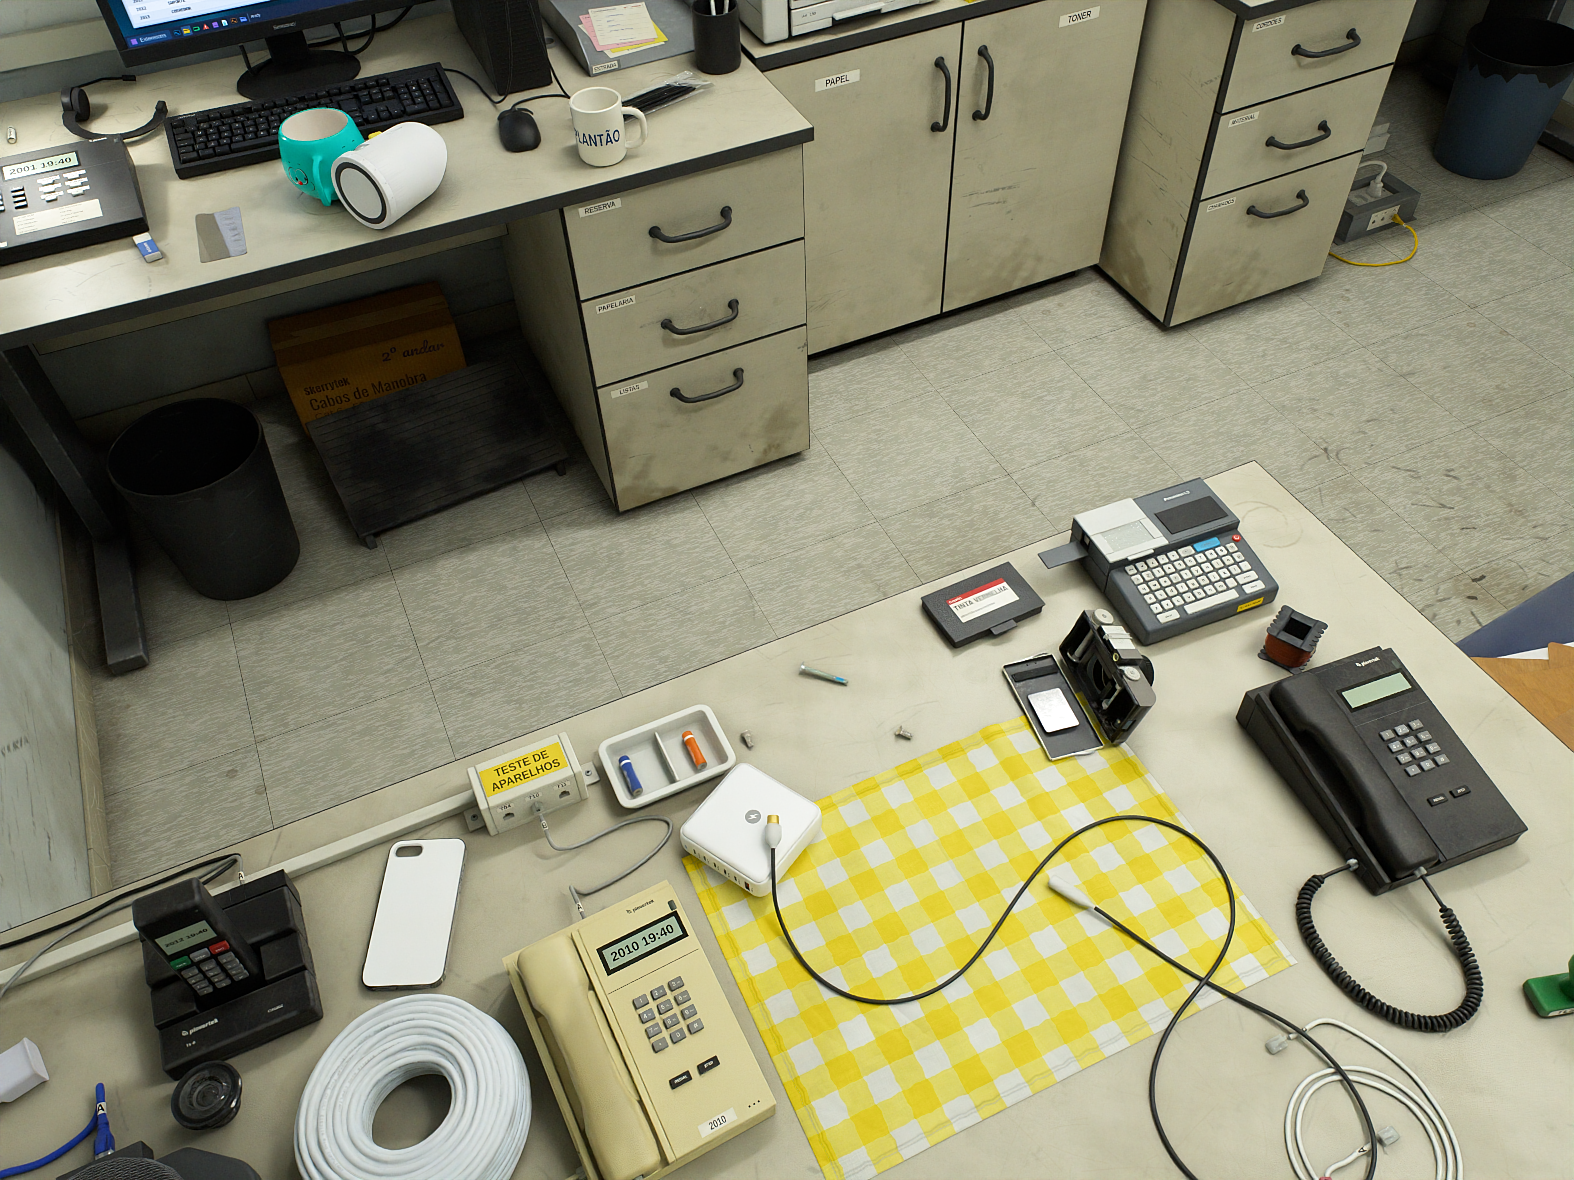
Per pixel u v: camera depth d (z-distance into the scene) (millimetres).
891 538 2443
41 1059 1051
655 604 2349
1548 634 1653
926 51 2346
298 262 1832
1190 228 2627
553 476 2594
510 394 2620
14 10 2134
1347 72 2505
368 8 2142
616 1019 1011
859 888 1128
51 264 1839
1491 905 1101
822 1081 1015
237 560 2310
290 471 2629
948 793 1191
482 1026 1000
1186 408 2669
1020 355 2809
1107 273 2949
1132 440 2608
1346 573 1361
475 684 2236
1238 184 2588
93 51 2201
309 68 2195
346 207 1879
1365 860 1106
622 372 2240
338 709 2210
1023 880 1128
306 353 2569
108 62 2240
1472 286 2916
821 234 2527
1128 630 1318
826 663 1302
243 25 2077
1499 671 1612
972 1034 1037
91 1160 998
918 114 2432
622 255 2076
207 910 971
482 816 1189
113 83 2207
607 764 1201
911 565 2394
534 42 2101
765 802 1155
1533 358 2737
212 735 2182
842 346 2838
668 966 1035
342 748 2154
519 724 2175
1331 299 2904
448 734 2166
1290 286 2943
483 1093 963
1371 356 2762
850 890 1126
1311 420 2630
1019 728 1239
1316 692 1165
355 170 1813
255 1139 1003
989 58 2381
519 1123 973
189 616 2368
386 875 1144
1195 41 2433
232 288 1817
